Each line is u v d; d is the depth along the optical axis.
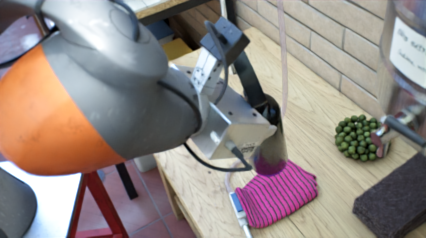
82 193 1.046
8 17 0.385
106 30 0.360
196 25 1.866
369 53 0.914
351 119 0.943
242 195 0.834
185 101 0.458
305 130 0.985
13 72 0.379
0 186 0.904
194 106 0.433
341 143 0.895
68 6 0.360
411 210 0.742
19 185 0.973
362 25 0.897
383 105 0.533
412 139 0.435
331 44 1.028
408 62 0.453
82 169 0.397
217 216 0.845
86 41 0.349
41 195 1.016
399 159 0.887
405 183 0.786
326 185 0.864
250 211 0.807
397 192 0.773
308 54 1.135
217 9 1.575
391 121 0.455
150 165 1.753
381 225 0.739
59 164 0.376
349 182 0.862
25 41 2.718
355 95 1.022
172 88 0.398
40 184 1.042
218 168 0.503
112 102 0.365
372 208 0.757
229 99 0.551
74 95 0.354
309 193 0.836
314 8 1.033
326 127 0.983
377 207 0.757
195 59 1.256
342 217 0.806
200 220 0.843
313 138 0.963
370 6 0.851
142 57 0.371
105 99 0.361
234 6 1.431
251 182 0.893
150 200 1.652
